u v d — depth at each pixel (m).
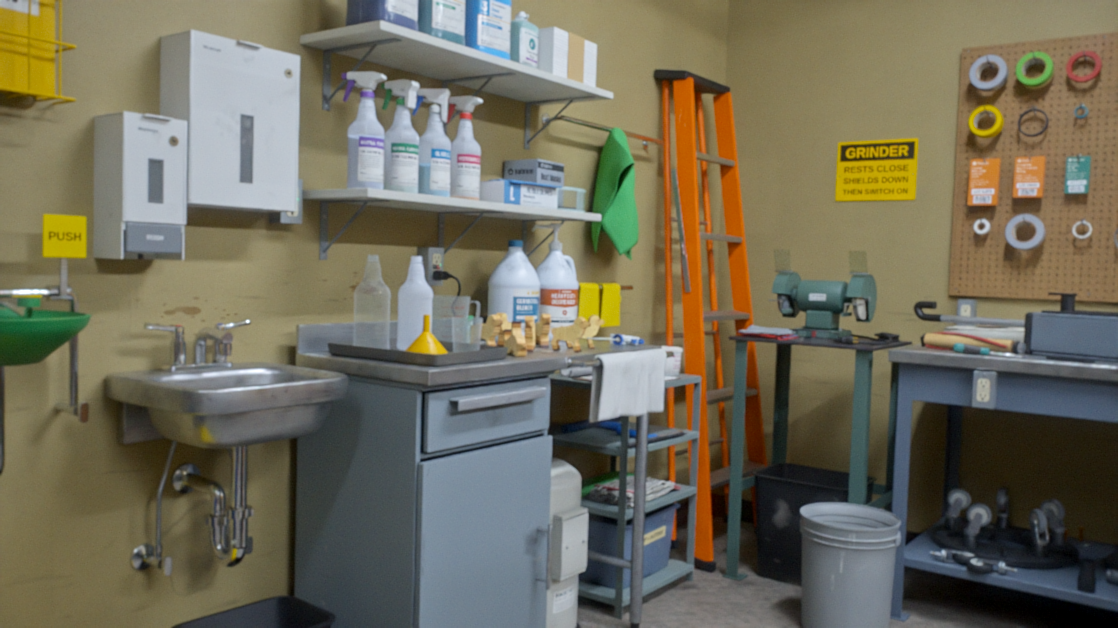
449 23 2.324
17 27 1.692
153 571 2.036
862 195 3.761
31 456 1.814
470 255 2.817
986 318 3.160
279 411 1.875
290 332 2.296
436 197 2.317
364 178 2.206
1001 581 2.839
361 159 2.203
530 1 2.982
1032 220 3.304
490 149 2.864
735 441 3.326
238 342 2.177
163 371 1.981
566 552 2.602
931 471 3.629
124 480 1.971
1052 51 3.325
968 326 3.413
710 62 3.993
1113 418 2.628
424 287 2.319
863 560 2.742
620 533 2.914
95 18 1.867
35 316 1.698
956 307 3.561
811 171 3.891
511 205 2.556
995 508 3.494
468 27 2.446
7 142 1.748
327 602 2.220
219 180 1.985
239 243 2.165
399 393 2.058
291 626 2.170
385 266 2.539
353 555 2.161
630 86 3.489
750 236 4.062
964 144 3.508
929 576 3.438
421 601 2.042
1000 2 3.446
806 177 3.905
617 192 3.133
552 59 2.657
